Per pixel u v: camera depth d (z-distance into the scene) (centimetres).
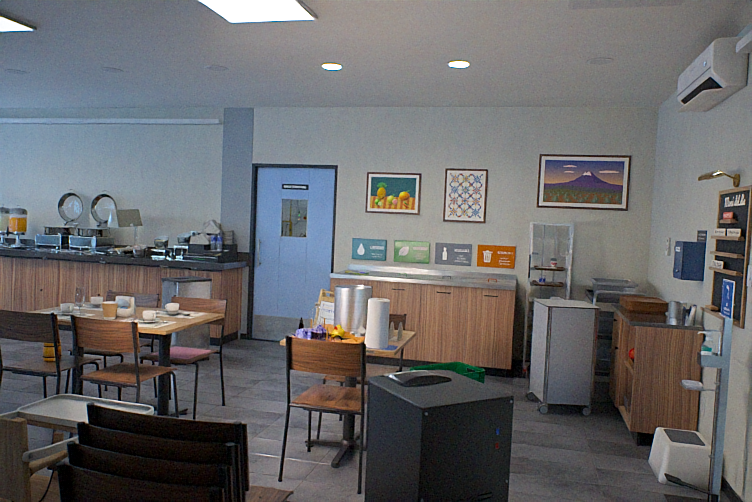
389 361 631.4
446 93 592.5
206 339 614.7
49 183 789.7
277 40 438.4
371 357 635.9
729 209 374.3
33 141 793.0
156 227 754.5
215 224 718.2
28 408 218.1
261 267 728.6
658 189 591.0
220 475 149.9
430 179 669.9
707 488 357.8
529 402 520.6
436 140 666.6
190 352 455.2
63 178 784.2
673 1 325.2
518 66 480.6
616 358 492.1
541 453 404.5
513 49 434.9
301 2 354.3
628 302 479.0
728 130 388.8
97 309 447.8
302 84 580.6
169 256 721.5
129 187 761.4
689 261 425.6
